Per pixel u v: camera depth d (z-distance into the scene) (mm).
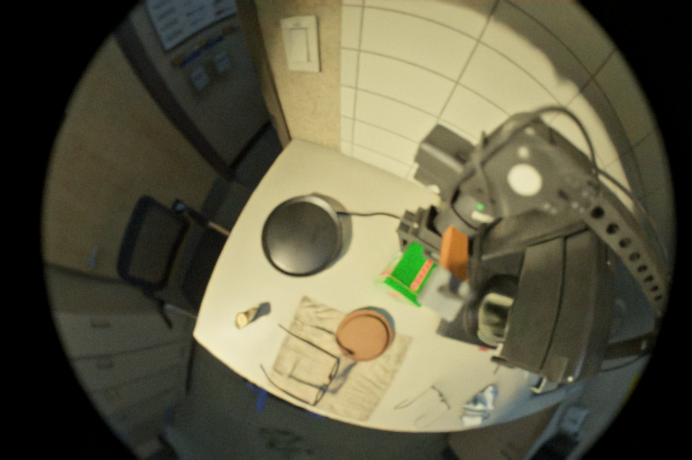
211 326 303
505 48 85
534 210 194
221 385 881
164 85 358
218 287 332
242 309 326
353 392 293
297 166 428
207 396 800
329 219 379
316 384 293
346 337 313
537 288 144
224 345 294
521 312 154
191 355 885
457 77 162
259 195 400
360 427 896
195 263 720
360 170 436
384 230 398
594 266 69
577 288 84
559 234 136
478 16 66
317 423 884
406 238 264
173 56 285
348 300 352
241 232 372
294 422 865
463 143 154
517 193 101
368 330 319
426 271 262
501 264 282
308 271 349
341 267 370
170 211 516
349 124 339
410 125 283
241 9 91
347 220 398
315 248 361
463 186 140
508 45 79
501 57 100
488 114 187
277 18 130
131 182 410
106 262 277
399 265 264
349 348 307
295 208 381
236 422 759
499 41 82
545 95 100
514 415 242
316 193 411
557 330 88
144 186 513
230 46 591
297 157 436
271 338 315
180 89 498
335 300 351
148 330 447
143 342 385
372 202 414
